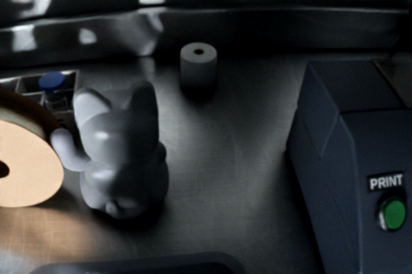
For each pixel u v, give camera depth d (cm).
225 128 44.6
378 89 27.9
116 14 53.0
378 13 48.6
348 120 25.8
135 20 53.2
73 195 40.0
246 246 32.8
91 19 53.3
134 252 34.1
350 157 24.6
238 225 34.6
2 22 57.6
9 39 55.9
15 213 38.9
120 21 53.4
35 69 59.2
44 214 38.5
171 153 42.8
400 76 31.4
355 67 30.5
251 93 48.7
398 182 22.9
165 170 35.4
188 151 42.7
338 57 52.8
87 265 30.5
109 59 58.6
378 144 23.9
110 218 37.3
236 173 39.4
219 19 52.4
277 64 52.9
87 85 54.2
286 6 50.5
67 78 50.4
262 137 42.7
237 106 47.2
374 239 22.4
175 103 49.0
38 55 58.1
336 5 50.0
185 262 29.6
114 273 30.0
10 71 59.8
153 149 31.8
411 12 46.1
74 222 37.4
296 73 50.9
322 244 29.4
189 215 36.4
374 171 23.5
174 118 47.0
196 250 33.4
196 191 38.4
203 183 39.0
